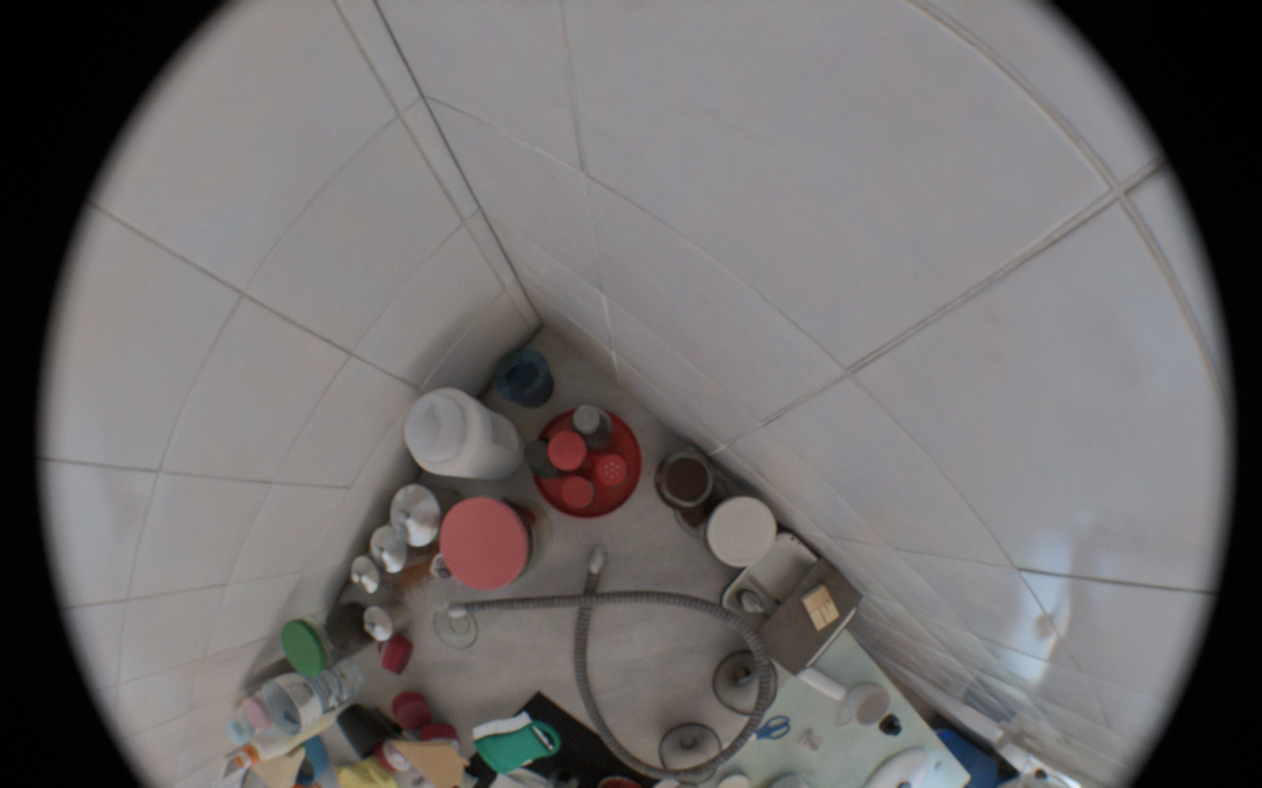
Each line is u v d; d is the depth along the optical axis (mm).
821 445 278
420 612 625
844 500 330
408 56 164
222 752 413
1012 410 110
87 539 117
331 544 512
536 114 166
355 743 517
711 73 93
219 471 250
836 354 180
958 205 75
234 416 242
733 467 547
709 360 305
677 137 131
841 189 103
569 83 133
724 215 155
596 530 640
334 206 219
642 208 194
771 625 578
